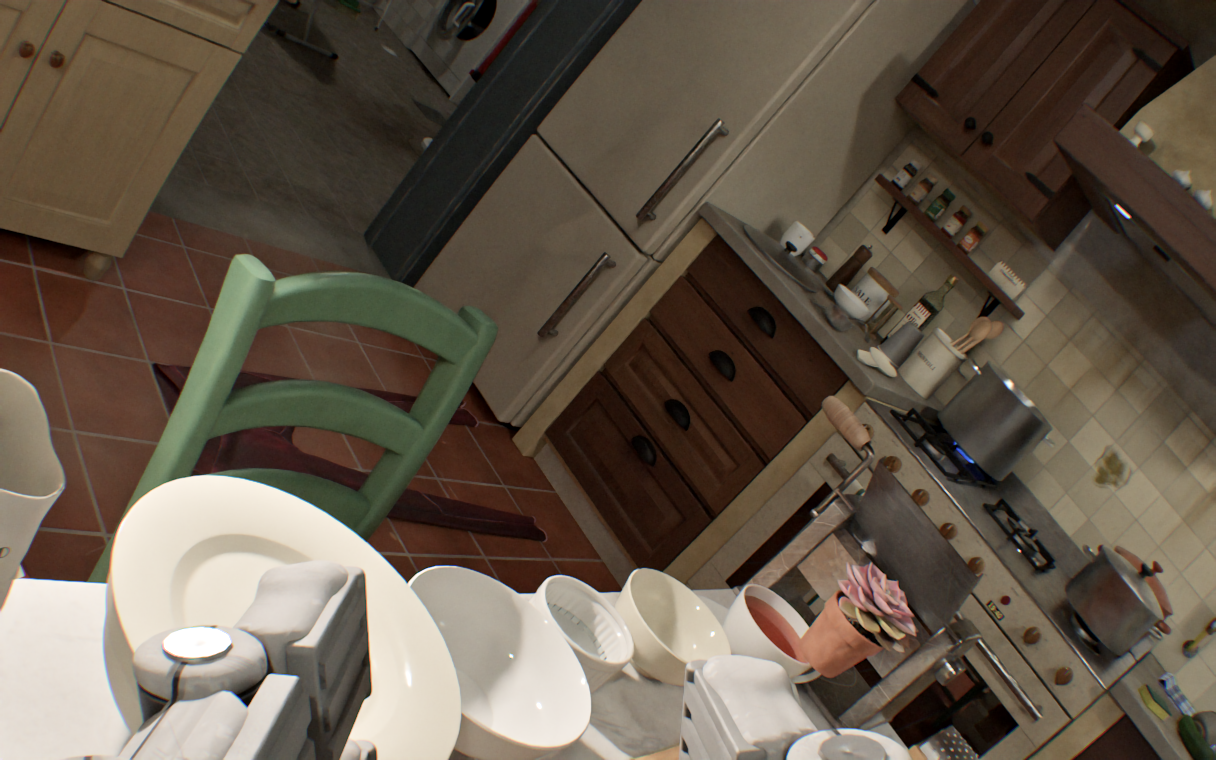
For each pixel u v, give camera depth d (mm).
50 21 1693
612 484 2873
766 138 2738
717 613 1041
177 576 477
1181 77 2474
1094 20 2492
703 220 2809
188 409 968
